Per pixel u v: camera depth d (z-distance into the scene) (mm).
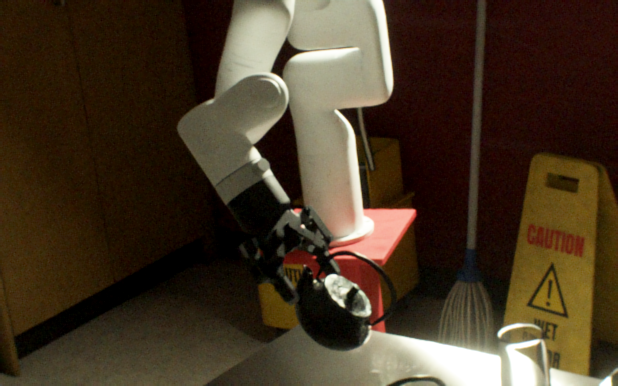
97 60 4615
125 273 4817
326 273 2168
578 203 3825
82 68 4572
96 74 4619
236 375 2253
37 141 4471
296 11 2470
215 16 4835
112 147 4707
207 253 5122
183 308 4811
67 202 4591
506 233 4432
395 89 4501
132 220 4812
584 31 4056
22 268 4486
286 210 2152
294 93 2537
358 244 2602
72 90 4552
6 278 4444
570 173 3839
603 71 4062
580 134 4170
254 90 2137
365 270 2648
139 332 4681
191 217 5021
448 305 4252
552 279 3896
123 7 4671
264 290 4401
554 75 4157
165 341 4599
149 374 4404
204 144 2119
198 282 4991
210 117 2119
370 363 2239
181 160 4951
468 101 4358
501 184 4385
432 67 4394
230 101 2132
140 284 4953
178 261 5078
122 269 4805
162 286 4994
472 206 4179
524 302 3966
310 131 2557
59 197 4564
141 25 4739
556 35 4112
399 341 2295
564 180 3924
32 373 4499
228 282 4962
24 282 4499
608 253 3959
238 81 2156
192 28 4913
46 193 4522
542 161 3901
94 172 4661
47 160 4510
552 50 4135
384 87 2529
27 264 4499
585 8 4031
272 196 2114
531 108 4237
